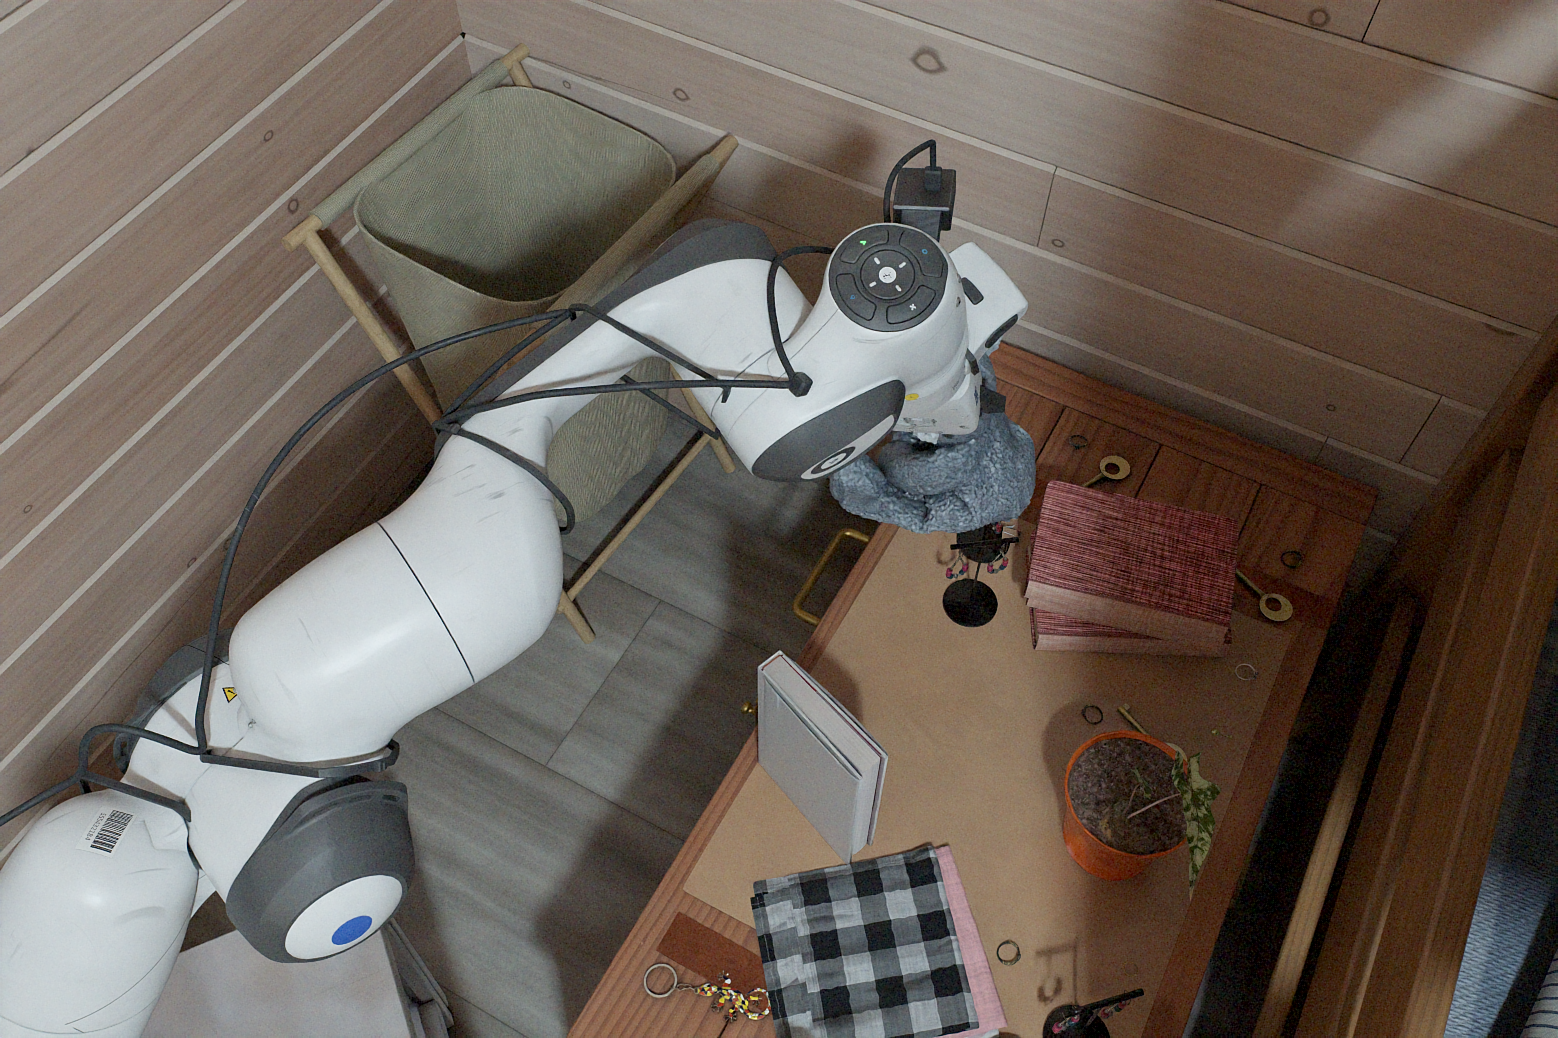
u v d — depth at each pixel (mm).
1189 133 1366
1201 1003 1691
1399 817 1122
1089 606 1339
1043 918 1242
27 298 1358
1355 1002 1037
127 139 1383
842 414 825
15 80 1248
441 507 763
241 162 1534
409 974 1467
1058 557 1351
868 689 1374
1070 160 1461
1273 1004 1300
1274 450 1554
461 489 770
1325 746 1862
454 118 1664
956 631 1413
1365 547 1673
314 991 1270
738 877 1261
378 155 1740
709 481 2143
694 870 1264
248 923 741
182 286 1535
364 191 1579
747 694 1929
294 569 1946
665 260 846
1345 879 1191
